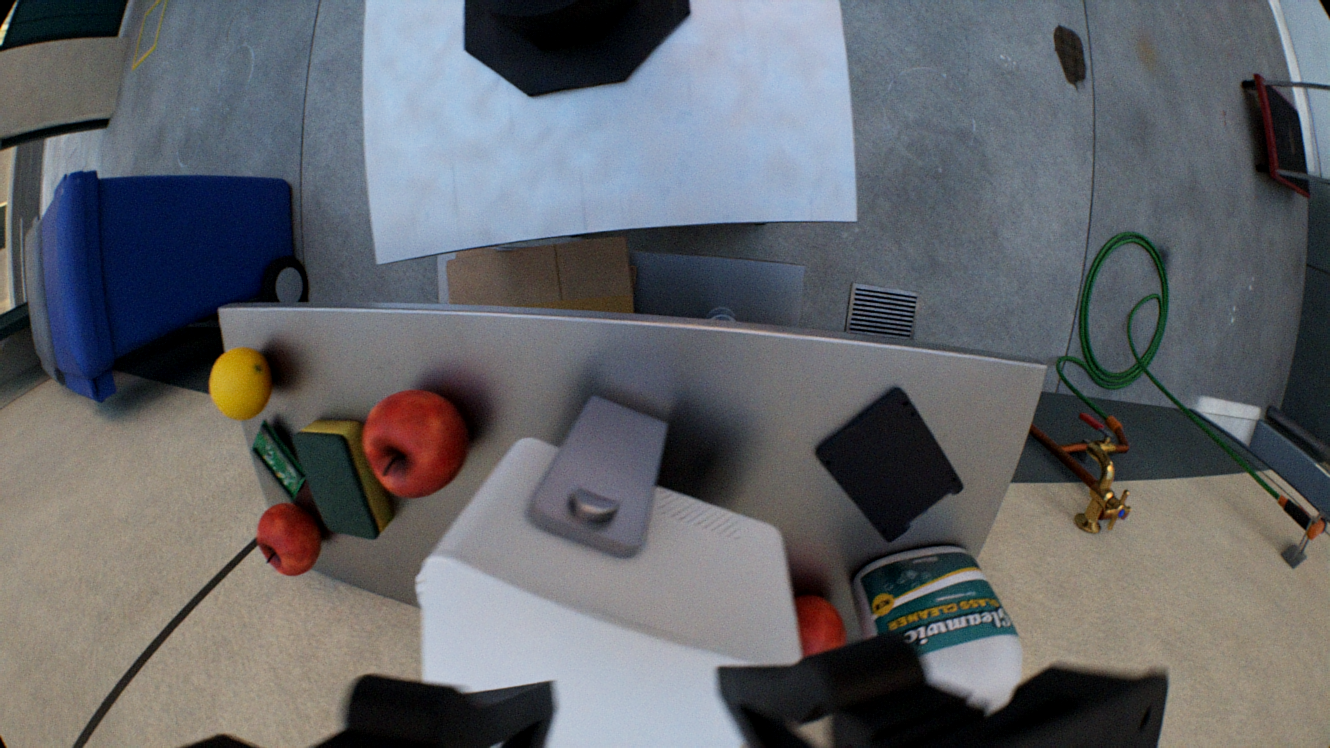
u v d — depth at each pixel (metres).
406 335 0.291
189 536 0.380
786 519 0.314
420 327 0.288
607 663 0.155
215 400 0.260
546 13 0.255
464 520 0.166
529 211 0.386
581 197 0.379
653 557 0.186
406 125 0.362
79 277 0.382
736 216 0.374
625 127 0.355
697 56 0.328
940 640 0.229
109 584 0.238
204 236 0.792
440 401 0.280
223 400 0.260
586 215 0.384
